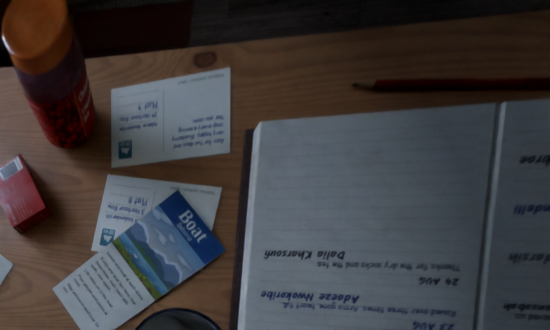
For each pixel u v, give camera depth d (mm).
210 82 241
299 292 214
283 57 229
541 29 194
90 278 265
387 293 201
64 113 217
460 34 204
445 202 193
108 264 261
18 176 260
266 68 232
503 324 187
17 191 260
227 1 1057
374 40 216
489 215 189
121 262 258
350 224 206
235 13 1052
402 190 199
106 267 262
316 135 210
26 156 281
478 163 189
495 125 189
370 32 216
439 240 194
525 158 184
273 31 1024
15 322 286
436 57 207
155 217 250
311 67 225
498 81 195
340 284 208
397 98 213
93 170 266
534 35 195
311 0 996
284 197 215
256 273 220
